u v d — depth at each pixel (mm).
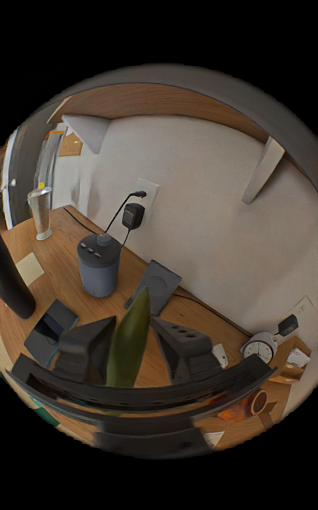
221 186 213
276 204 165
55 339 148
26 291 140
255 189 140
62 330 168
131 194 264
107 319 103
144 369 184
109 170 323
